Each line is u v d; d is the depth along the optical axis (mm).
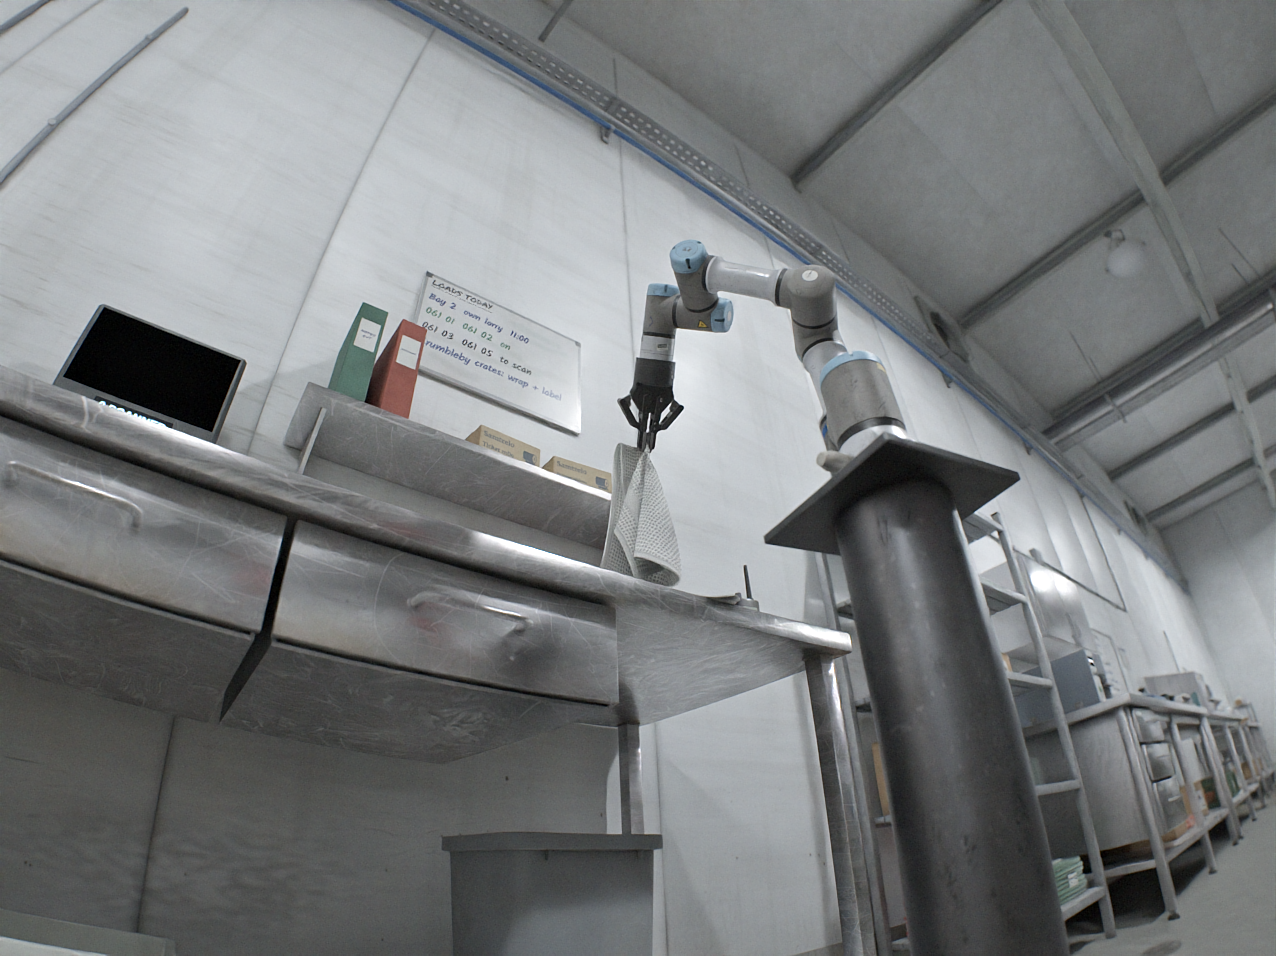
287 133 1948
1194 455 9230
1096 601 5310
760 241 4012
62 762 861
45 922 585
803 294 952
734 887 1576
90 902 777
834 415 797
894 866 1979
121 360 1147
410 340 1564
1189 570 10813
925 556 615
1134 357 7199
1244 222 5397
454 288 2064
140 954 637
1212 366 7350
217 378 1276
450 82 2740
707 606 1008
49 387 552
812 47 4351
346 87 2262
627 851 947
